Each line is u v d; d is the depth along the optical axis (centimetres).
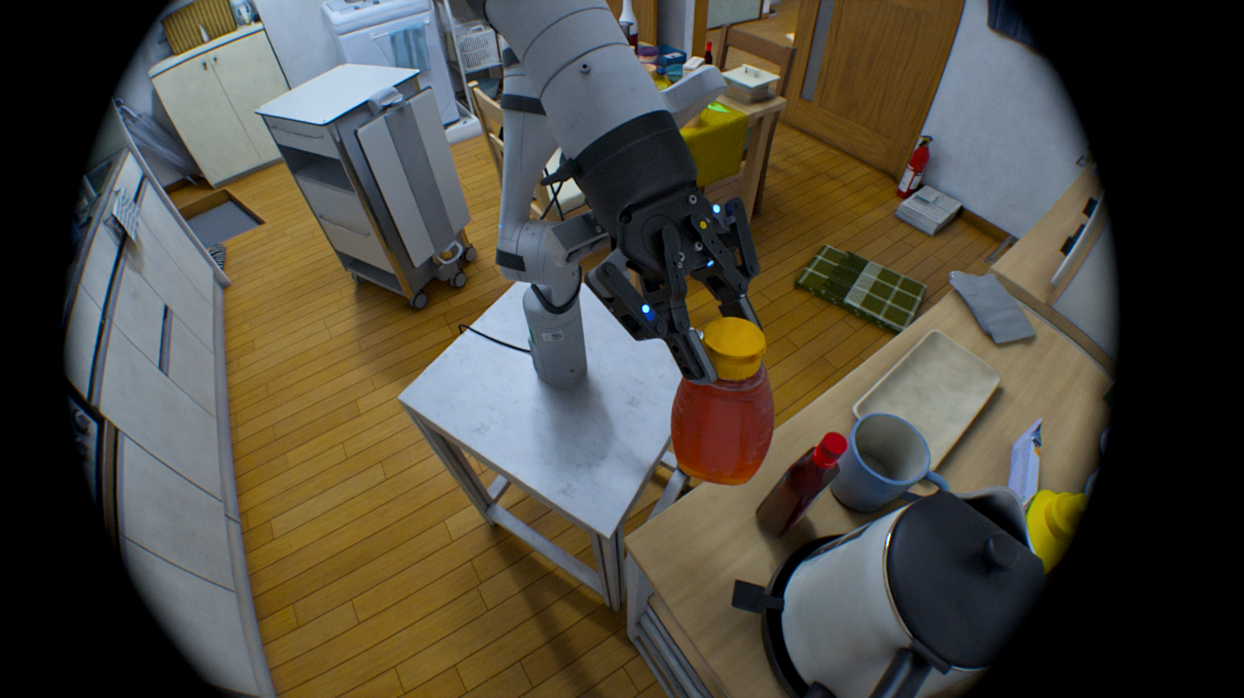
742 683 39.0
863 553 29.8
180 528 103.9
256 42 254.7
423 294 197.8
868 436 50.1
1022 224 193.5
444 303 201.0
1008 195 194.0
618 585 95.4
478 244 227.5
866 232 215.4
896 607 24.8
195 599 94.3
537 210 176.2
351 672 109.7
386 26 245.7
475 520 137.2
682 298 29.4
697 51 330.2
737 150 160.4
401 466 150.4
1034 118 167.9
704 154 152.9
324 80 160.4
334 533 135.9
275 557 130.9
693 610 43.7
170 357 139.0
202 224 282.7
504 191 60.2
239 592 117.9
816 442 54.7
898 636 24.7
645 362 86.4
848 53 234.2
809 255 206.7
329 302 206.7
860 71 233.5
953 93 195.7
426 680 108.6
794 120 286.0
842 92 248.8
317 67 285.8
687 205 30.9
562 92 27.7
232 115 271.9
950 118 202.6
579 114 27.5
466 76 345.5
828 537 45.2
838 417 56.7
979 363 58.1
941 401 56.1
